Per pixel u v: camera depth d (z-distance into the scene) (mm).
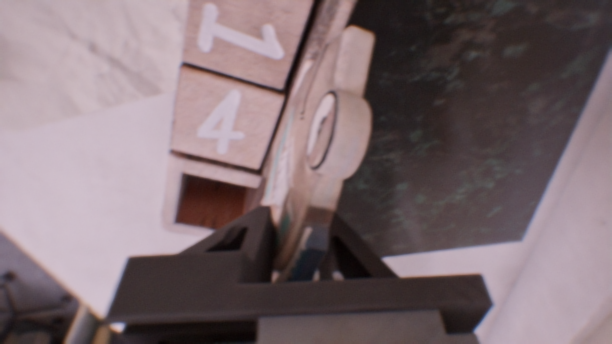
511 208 373
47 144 291
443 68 260
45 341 2486
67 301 2140
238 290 80
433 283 79
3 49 235
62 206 342
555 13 235
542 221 394
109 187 328
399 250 416
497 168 332
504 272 465
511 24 239
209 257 87
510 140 309
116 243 385
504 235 406
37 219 353
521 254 438
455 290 77
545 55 256
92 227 365
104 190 330
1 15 220
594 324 352
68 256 397
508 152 319
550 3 231
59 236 373
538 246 419
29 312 2097
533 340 455
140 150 300
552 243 390
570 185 349
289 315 78
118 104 268
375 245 407
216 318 78
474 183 344
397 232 392
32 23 225
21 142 288
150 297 80
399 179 336
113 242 384
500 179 342
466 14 234
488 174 337
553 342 410
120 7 221
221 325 85
